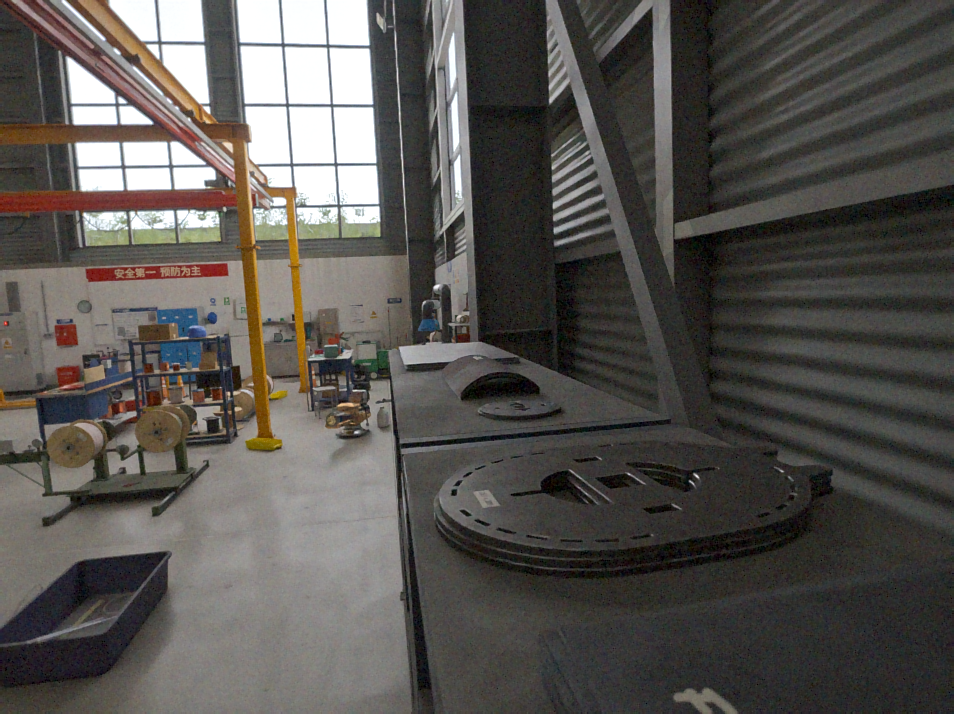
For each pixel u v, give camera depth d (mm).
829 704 339
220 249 14141
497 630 490
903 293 1552
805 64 1878
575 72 2075
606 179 1865
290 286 13885
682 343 1559
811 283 1924
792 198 1716
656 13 2427
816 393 1909
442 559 629
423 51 12294
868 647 390
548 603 530
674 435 1107
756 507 656
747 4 2128
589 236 3860
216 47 13641
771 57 2033
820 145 1830
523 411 1341
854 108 1698
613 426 1226
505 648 465
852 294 1725
